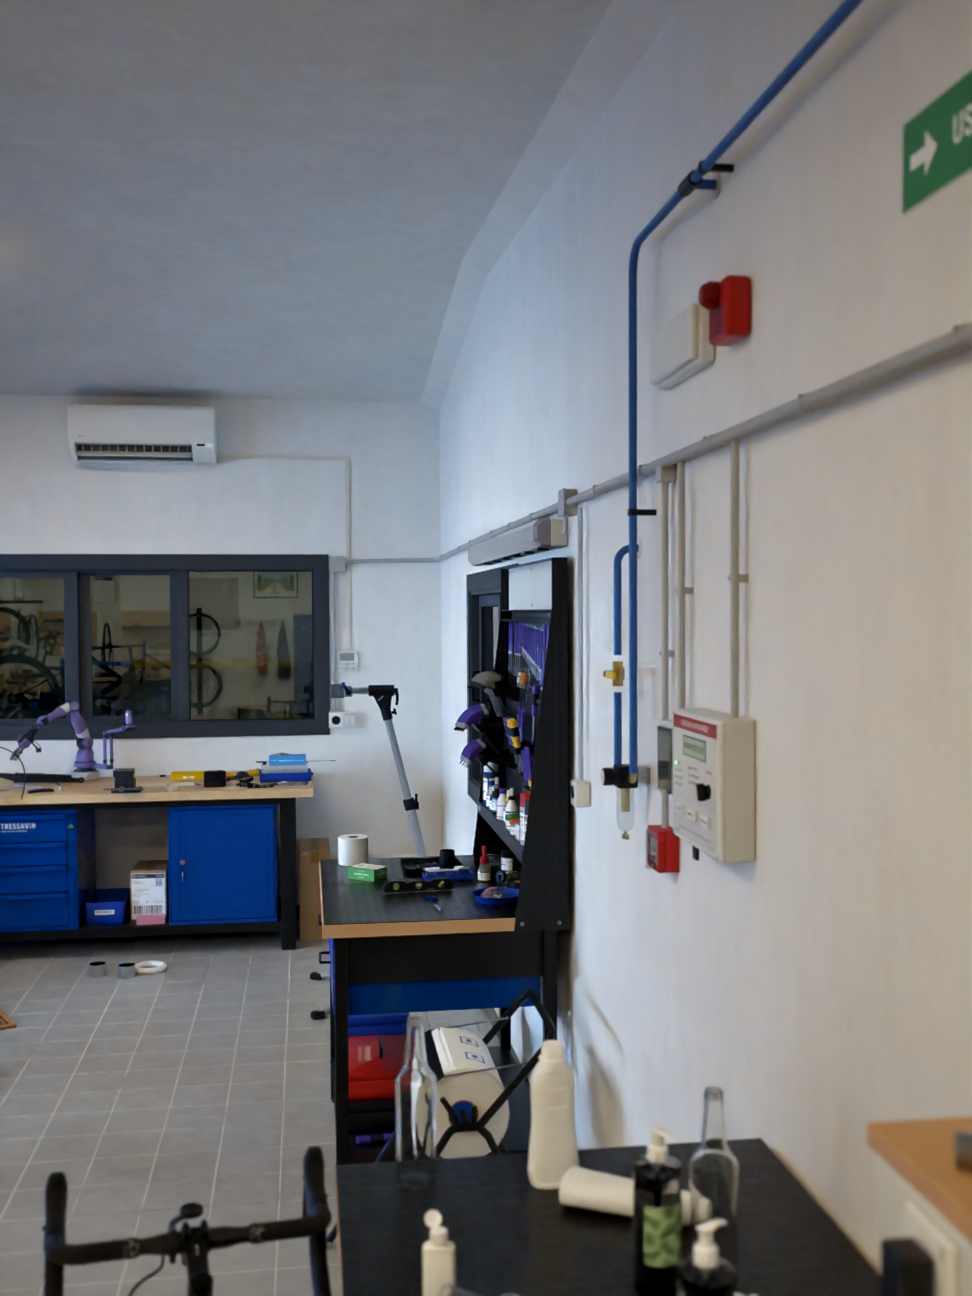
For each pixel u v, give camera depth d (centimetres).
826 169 200.2
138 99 355.3
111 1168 426.2
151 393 743.3
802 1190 206.9
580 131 367.1
